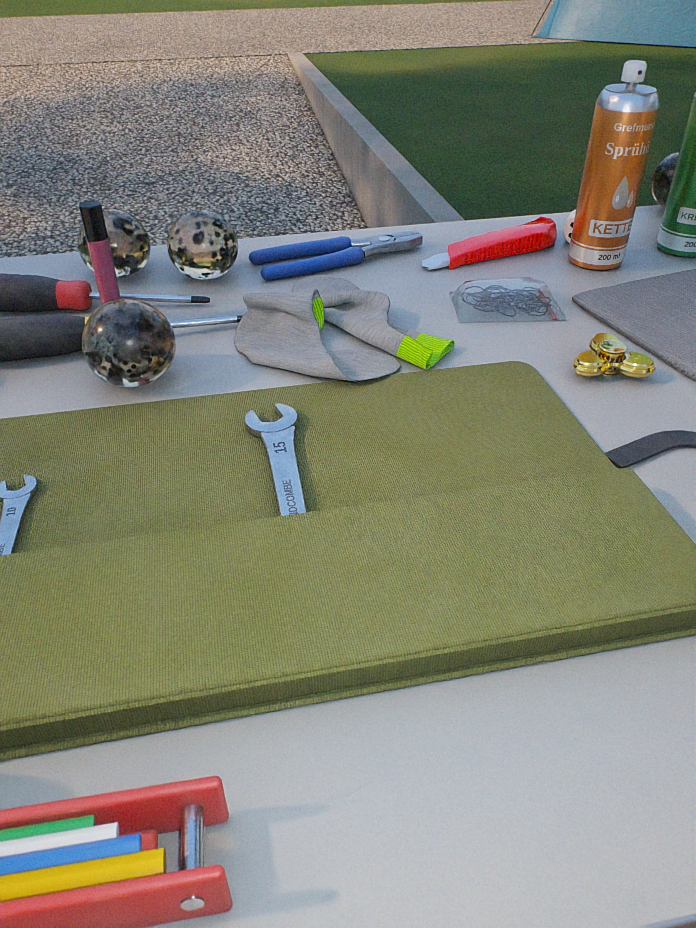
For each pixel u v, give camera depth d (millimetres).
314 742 301
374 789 285
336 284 659
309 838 270
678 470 443
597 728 305
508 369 533
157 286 665
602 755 295
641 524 376
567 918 248
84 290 613
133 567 355
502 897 254
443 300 636
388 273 684
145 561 358
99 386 527
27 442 466
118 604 336
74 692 299
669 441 462
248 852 266
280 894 255
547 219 753
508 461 445
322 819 276
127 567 355
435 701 316
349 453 453
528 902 252
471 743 300
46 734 295
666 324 583
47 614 332
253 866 262
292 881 258
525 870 261
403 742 301
